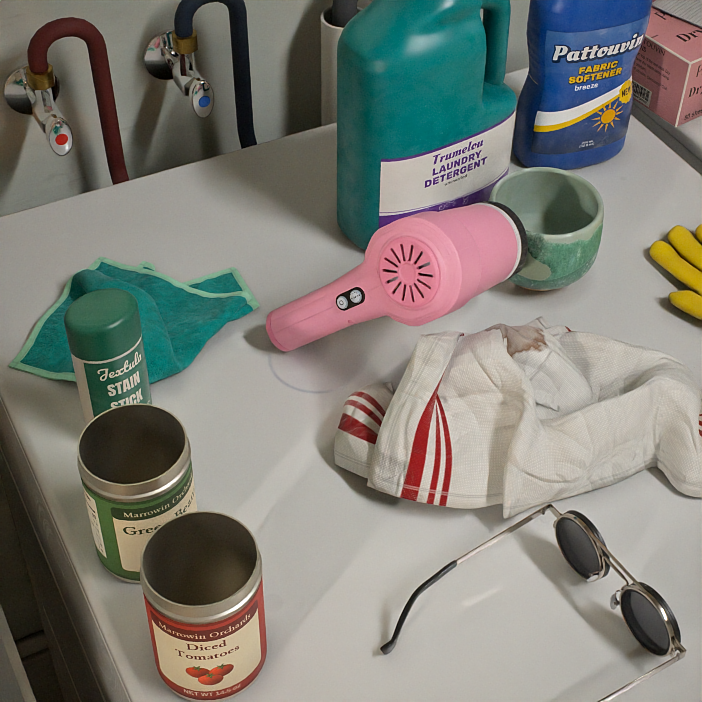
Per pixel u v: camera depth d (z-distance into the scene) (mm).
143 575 767
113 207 1191
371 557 910
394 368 1045
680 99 1268
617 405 914
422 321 955
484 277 967
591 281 1123
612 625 872
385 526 930
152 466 911
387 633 865
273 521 932
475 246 946
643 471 969
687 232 1152
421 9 1005
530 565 906
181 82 1231
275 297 1105
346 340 1067
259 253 1146
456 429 935
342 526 929
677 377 940
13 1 1166
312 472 965
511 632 867
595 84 1176
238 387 1028
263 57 1332
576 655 855
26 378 1033
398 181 1085
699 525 933
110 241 1156
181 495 849
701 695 835
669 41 1265
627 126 1235
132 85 1281
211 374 1038
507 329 953
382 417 960
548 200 1133
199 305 1090
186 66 1225
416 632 866
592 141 1217
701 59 1245
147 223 1175
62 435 989
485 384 930
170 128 1335
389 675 843
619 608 882
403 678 841
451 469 917
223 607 758
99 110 1224
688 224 1181
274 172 1232
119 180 1279
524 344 943
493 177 1148
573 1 1110
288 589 890
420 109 1042
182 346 1045
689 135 1289
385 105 1031
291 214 1186
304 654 853
